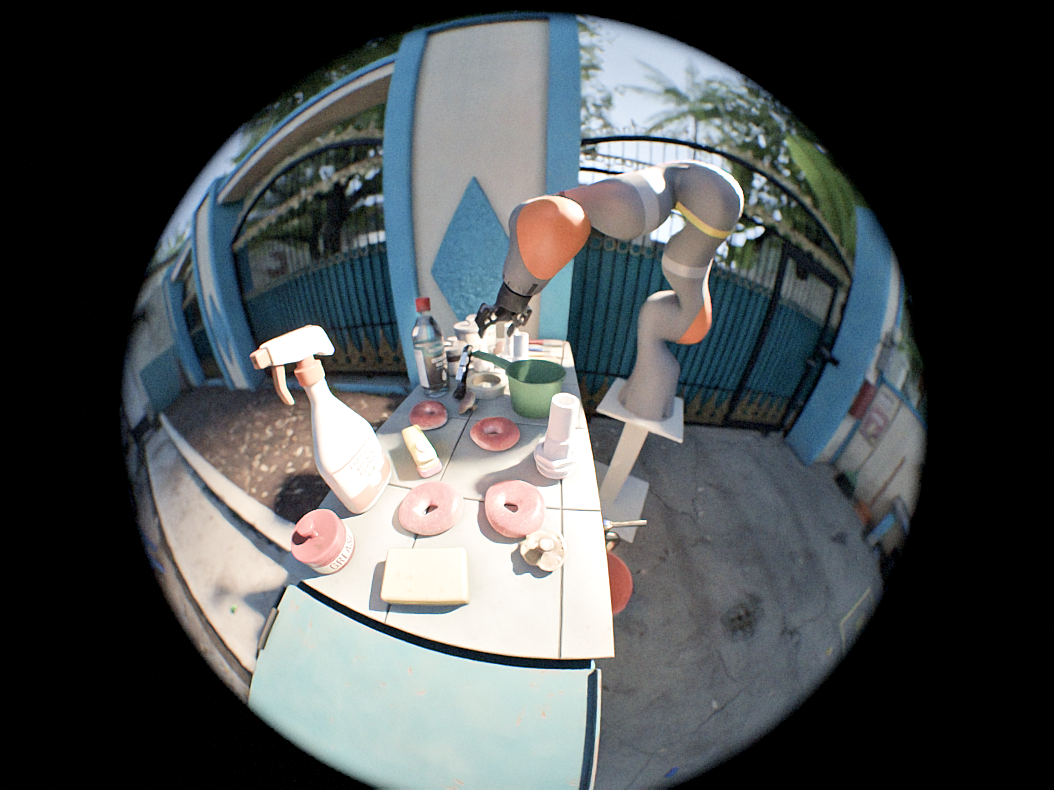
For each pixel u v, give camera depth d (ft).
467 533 0.937
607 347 4.699
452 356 2.047
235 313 3.401
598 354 4.812
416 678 0.451
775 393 4.541
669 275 1.637
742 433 5.621
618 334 4.502
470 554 0.857
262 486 2.204
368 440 0.950
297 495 2.244
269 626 0.382
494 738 0.299
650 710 1.170
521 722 0.356
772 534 2.861
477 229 2.451
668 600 2.404
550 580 0.777
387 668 0.456
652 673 1.597
